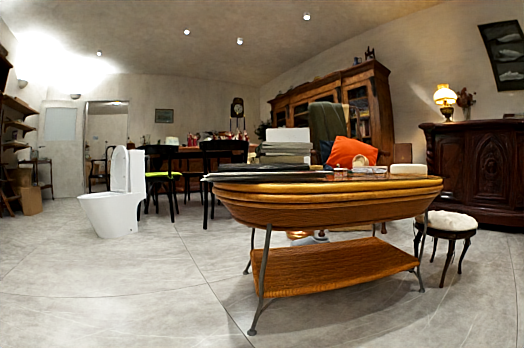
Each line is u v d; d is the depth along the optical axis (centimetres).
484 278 50.5
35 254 81.5
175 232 164.2
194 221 201.1
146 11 200.0
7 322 24.8
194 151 250.7
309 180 69.2
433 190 52.2
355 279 61.9
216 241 146.8
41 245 96.3
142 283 82.5
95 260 96.5
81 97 329.4
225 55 359.0
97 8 161.5
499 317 25.5
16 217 142.0
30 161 210.0
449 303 48.0
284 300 75.4
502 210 85.9
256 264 80.3
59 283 63.7
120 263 99.0
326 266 74.8
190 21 242.2
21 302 38.9
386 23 213.9
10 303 34.1
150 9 198.0
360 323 54.9
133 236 146.6
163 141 430.2
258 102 541.8
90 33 206.6
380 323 52.2
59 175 303.2
